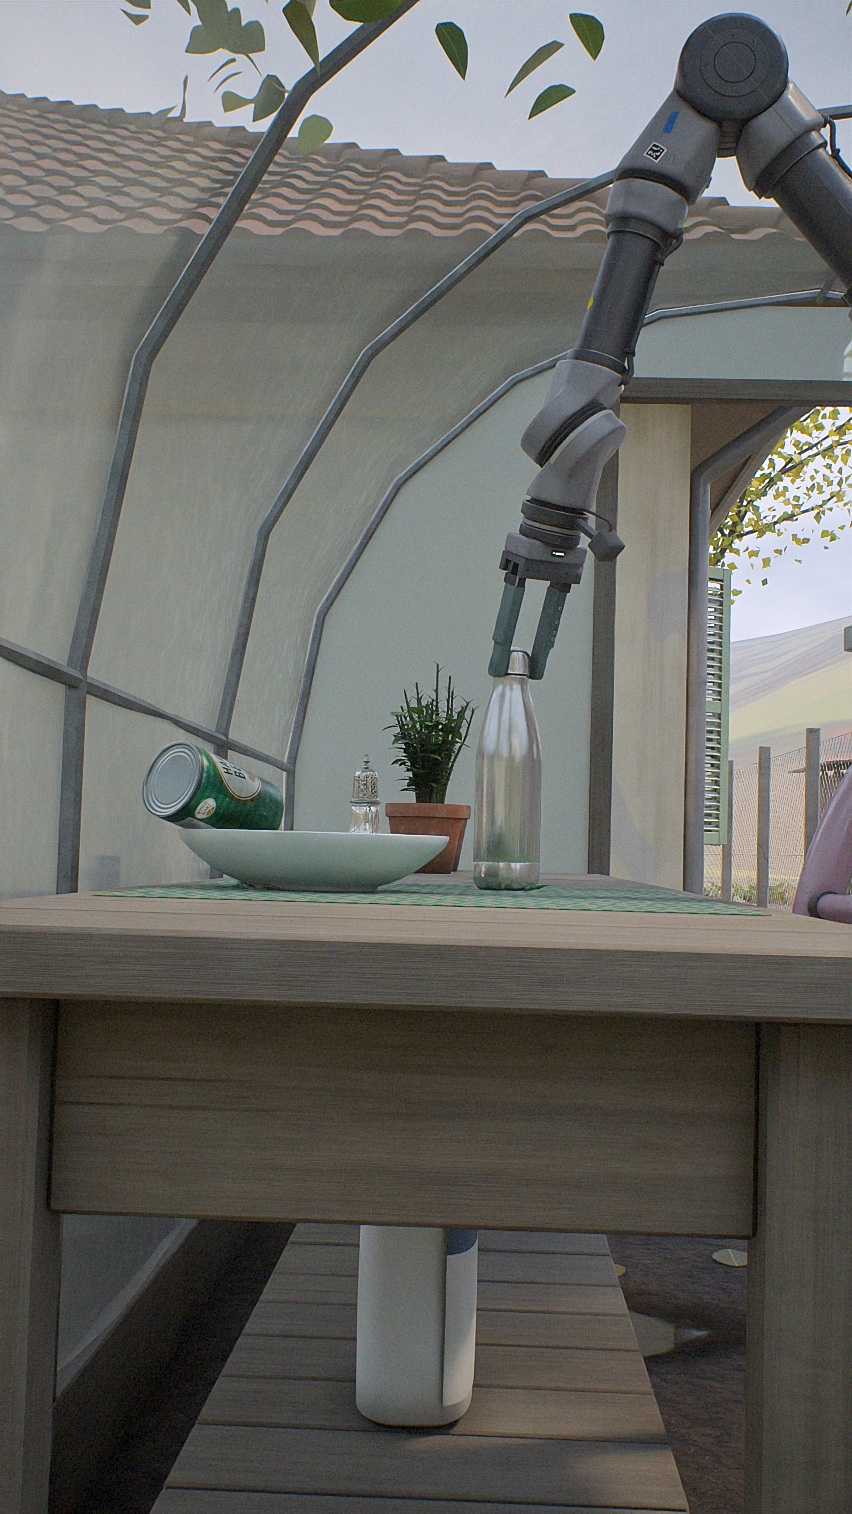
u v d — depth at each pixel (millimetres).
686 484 6107
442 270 2604
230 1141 775
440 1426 1489
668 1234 766
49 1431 795
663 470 6114
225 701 2607
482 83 2050
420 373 2960
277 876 1329
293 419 2436
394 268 2393
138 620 1917
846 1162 739
